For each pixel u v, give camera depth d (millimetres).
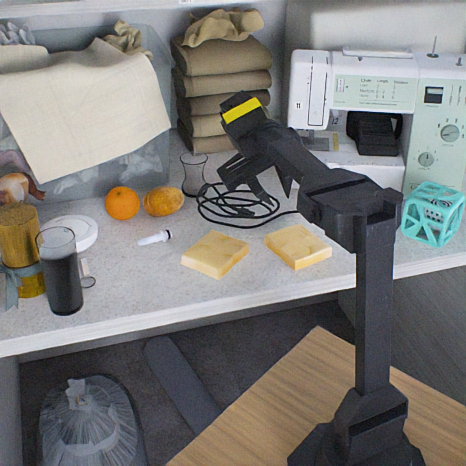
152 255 1215
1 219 1028
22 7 1149
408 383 1086
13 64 1281
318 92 1301
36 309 1081
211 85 1454
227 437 987
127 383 1914
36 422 1789
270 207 1367
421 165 1341
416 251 1241
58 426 1513
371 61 1312
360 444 837
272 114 1756
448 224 1224
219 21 1393
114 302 1100
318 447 964
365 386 810
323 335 1180
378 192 758
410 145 1326
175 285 1141
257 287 1140
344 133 1479
